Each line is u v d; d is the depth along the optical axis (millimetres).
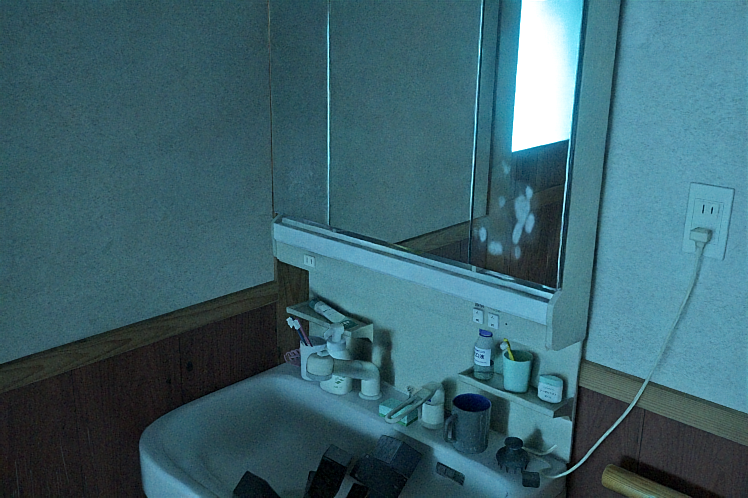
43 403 1527
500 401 1639
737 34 1215
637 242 1393
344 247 1692
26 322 1475
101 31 1463
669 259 1360
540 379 1513
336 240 1722
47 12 1385
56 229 1479
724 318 1318
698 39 1254
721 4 1221
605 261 1443
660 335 1401
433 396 1656
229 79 1695
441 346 1719
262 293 1872
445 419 1700
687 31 1263
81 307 1551
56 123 1437
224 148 1723
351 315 1896
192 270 1729
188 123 1642
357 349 1907
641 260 1395
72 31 1424
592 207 1395
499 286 1457
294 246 1814
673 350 1390
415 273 1567
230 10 1661
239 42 1694
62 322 1528
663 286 1378
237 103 1724
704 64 1256
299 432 1895
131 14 1500
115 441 1667
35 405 1515
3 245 1413
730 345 1320
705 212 1293
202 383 1807
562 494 1572
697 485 1405
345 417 1786
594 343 1494
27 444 1521
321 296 1957
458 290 1501
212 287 1780
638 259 1399
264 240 1865
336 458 1625
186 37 1597
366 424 1743
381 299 1815
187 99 1629
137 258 1621
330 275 1750
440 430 1668
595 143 1352
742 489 1351
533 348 1555
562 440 1553
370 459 1597
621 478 1423
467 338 1664
